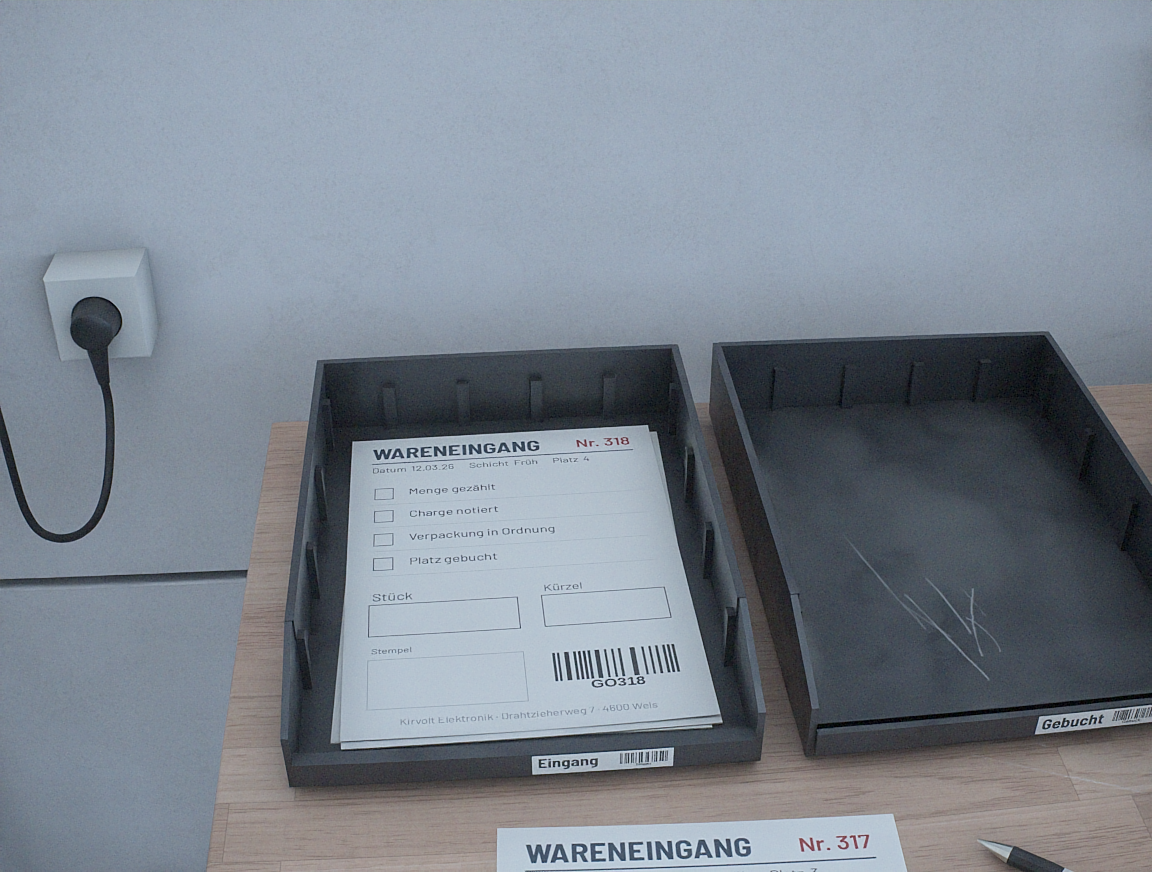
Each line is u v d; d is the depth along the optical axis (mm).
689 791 778
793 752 802
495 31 1017
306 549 871
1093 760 793
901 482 1001
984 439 1046
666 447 1034
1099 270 1176
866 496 987
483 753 763
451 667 840
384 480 994
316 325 1136
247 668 853
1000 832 751
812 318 1177
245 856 734
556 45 1028
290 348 1146
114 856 1463
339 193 1076
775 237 1132
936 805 768
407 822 757
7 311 1100
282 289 1116
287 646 782
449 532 947
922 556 933
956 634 869
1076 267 1172
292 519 976
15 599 1260
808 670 785
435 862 735
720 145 1084
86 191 1052
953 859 736
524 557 926
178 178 1054
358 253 1105
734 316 1169
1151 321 1209
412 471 1003
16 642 1288
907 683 834
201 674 1329
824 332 1185
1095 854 736
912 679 837
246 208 1074
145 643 1302
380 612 880
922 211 1131
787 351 1050
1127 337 1216
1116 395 1117
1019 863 722
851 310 1176
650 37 1031
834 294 1166
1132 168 1124
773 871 731
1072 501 983
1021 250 1158
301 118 1039
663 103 1061
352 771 758
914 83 1069
